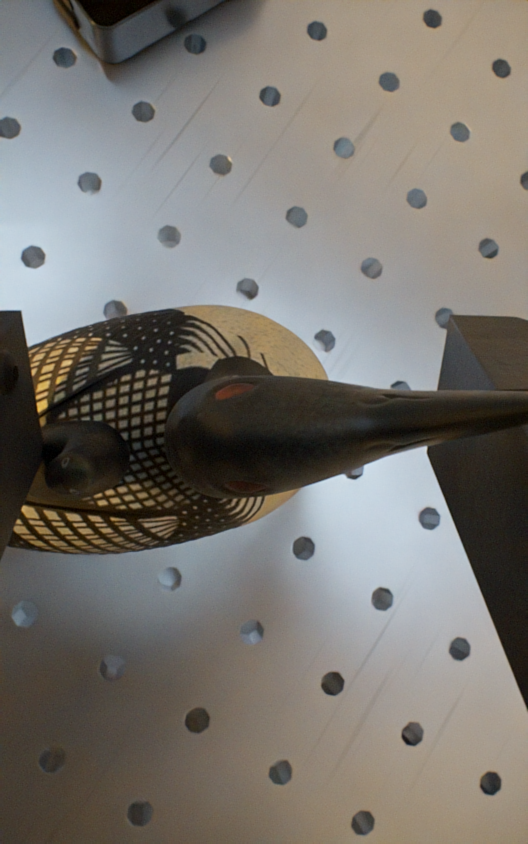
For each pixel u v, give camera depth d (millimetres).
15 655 173
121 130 193
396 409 77
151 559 181
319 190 200
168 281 190
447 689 189
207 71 199
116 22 175
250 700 181
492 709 190
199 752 177
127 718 176
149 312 125
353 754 183
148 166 193
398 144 205
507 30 215
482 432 77
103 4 175
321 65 204
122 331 120
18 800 170
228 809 177
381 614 188
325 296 196
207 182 195
